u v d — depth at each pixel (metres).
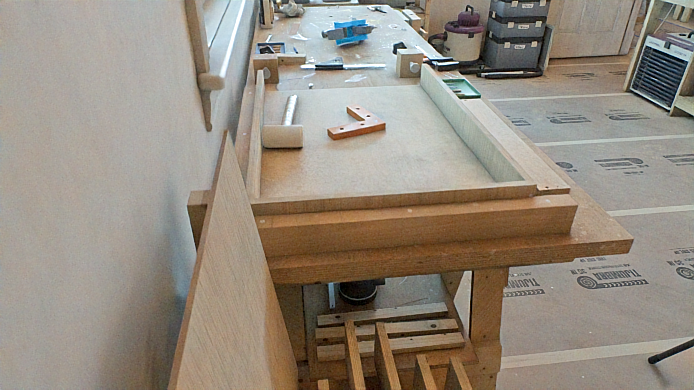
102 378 0.383
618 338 1.780
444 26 4.472
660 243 2.269
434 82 1.396
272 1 2.807
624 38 4.900
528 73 4.342
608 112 3.654
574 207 0.866
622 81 4.271
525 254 0.869
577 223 0.924
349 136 1.211
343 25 1.958
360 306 1.496
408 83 1.621
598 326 1.830
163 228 0.586
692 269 2.110
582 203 0.984
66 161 0.347
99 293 0.388
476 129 1.105
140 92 0.532
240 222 0.616
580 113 3.637
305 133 1.233
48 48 0.332
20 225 0.284
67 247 0.340
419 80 1.648
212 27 1.185
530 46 4.448
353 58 1.873
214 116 0.967
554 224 0.881
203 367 0.367
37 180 0.306
